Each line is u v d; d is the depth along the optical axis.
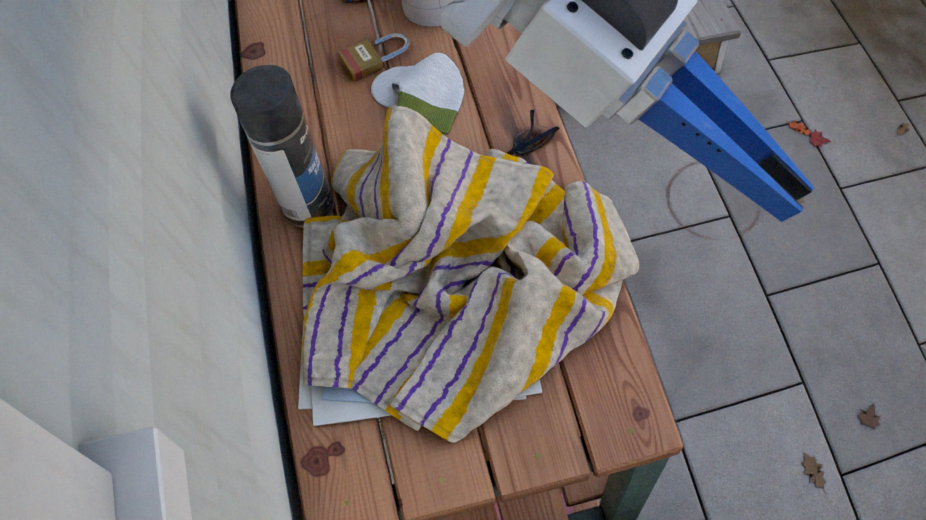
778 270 1.872
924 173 1.976
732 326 1.814
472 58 1.106
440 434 0.842
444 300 0.878
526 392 0.871
